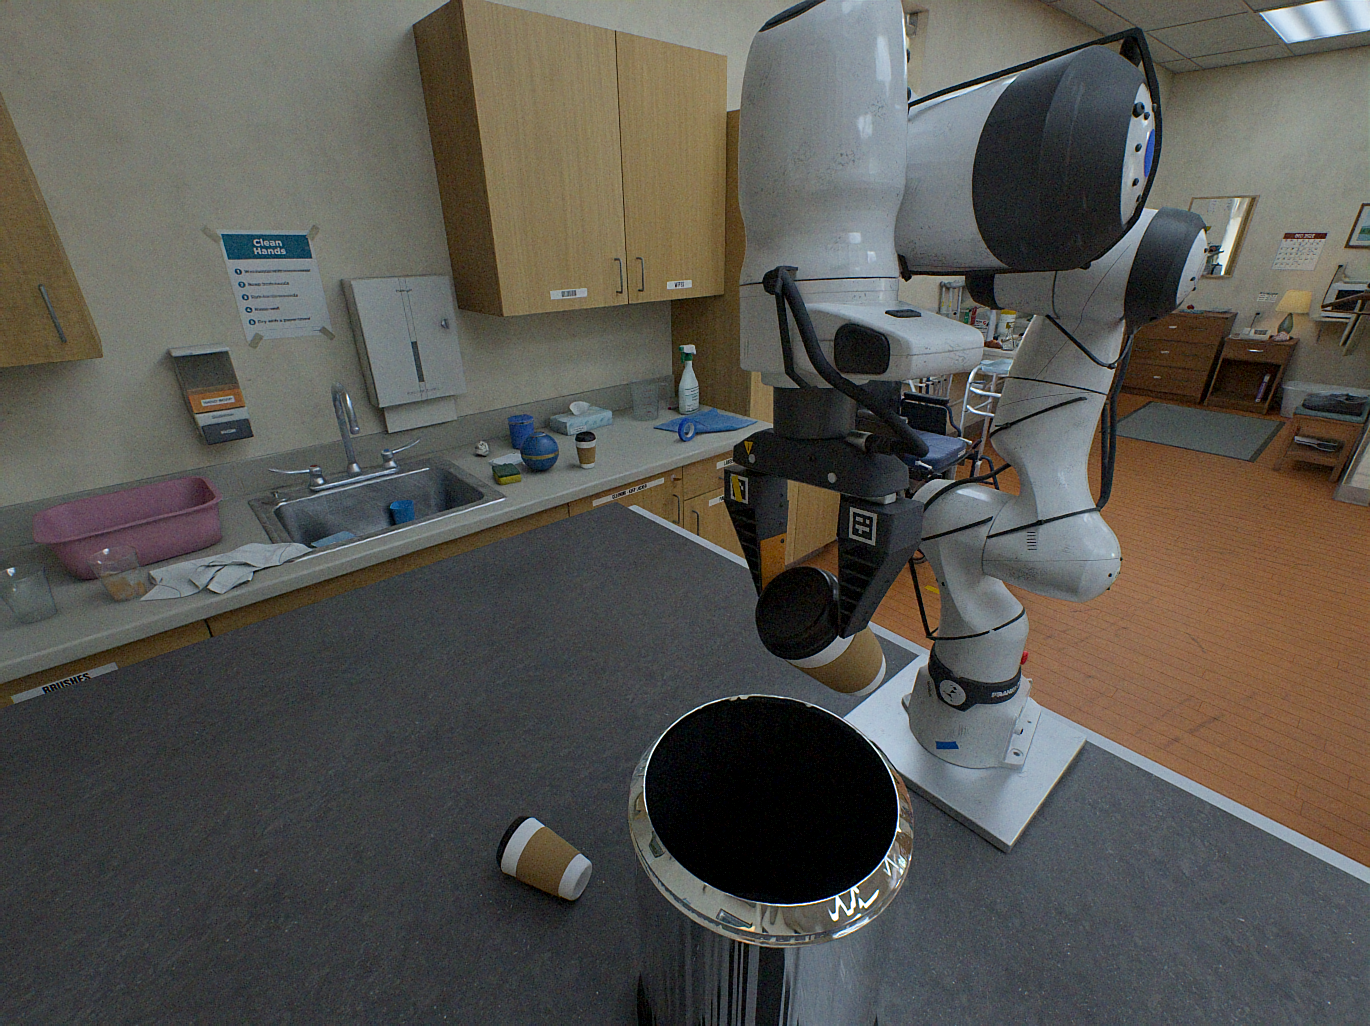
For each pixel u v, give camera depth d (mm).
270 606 1393
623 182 1946
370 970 656
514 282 1811
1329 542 3359
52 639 1157
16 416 1449
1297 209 5367
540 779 882
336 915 709
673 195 2084
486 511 1666
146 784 880
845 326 296
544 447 1877
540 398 2353
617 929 692
